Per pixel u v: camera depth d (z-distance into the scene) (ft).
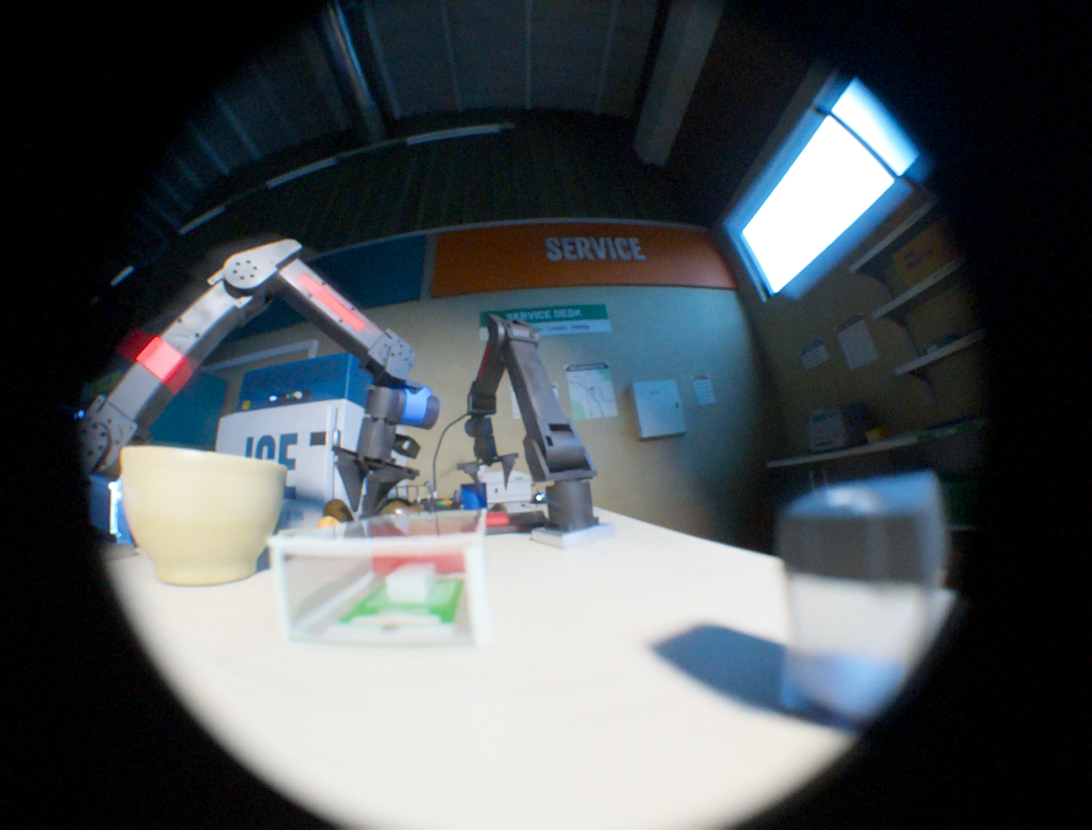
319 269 6.757
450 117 9.851
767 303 6.029
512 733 0.188
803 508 0.187
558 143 9.079
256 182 8.890
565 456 1.204
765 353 6.397
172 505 0.366
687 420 5.908
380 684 0.252
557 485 1.118
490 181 8.068
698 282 6.862
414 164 8.589
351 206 7.927
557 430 1.348
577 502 1.088
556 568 0.756
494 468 5.546
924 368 2.446
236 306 0.806
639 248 7.000
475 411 2.360
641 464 5.633
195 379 4.623
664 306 6.692
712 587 0.449
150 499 0.331
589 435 5.769
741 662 0.226
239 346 6.175
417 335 6.288
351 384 3.802
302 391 3.638
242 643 0.259
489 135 9.073
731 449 5.754
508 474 2.391
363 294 6.490
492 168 8.306
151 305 7.016
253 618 0.346
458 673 0.292
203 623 0.268
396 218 7.568
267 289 1.013
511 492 4.286
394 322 6.377
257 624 0.330
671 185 8.551
